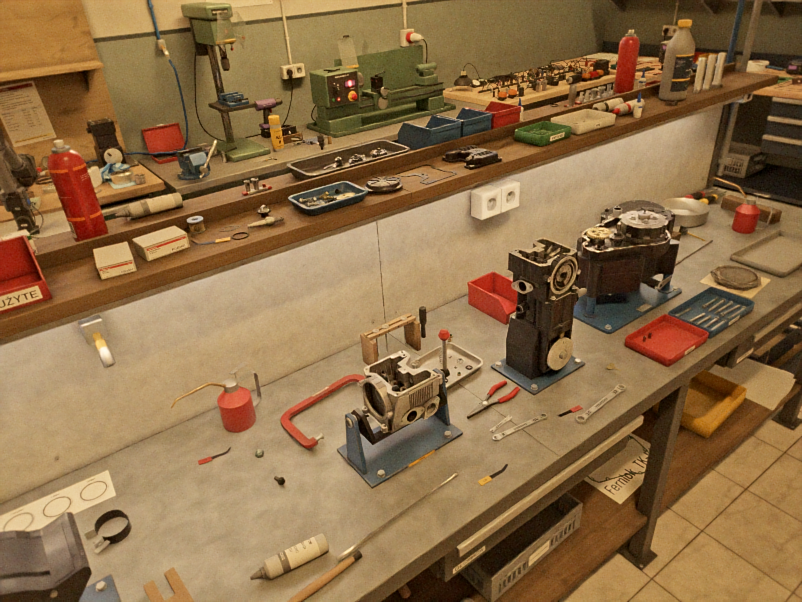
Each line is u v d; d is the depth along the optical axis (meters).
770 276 1.845
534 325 1.417
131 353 1.268
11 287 1.043
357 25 4.096
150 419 1.356
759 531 2.101
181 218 1.227
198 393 1.406
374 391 1.233
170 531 1.141
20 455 1.211
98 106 3.320
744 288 1.776
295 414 1.413
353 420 1.173
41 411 1.202
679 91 1.921
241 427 1.364
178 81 3.376
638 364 1.503
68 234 1.252
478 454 1.267
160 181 3.022
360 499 1.181
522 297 1.414
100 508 1.201
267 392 1.491
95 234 1.191
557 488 1.355
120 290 1.045
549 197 1.912
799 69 4.253
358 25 4.100
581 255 1.669
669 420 1.703
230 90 3.751
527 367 1.453
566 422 1.336
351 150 1.592
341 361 1.587
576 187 1.977
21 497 1.239
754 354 2.766
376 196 1.344
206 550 1.099
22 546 0.876
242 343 1.426
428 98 4.177
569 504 1.876
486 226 1.786
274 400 1.462
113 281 1.050
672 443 1.762
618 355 1.540
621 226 1.676
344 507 1.166
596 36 5.570
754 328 1.651
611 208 2.109
